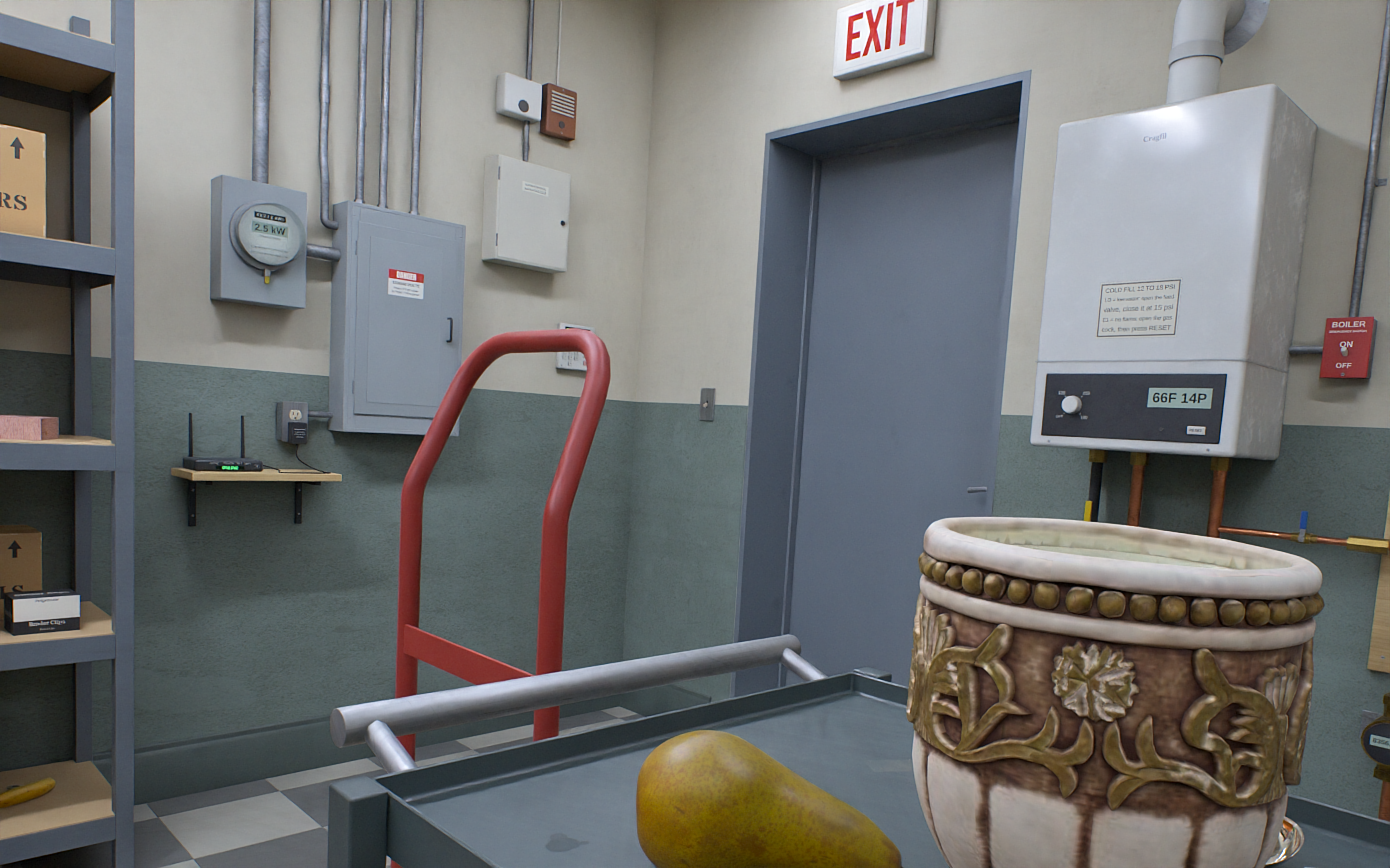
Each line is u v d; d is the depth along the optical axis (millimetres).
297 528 2798
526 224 3122
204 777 2677
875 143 3088
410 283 2842
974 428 2896
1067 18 2395
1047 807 286
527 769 619
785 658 870
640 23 3457
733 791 453
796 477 3381
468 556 3206
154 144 2438
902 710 811
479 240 3105
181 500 2574
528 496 3346
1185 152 1918
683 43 3400
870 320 3162
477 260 3108
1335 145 1991
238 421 2652
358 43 2766
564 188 3208
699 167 3357
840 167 3235
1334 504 2008
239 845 2368
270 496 2735
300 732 2854
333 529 2874
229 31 2529
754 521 3270
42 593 2088
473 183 3068
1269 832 294
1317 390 2025
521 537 3345
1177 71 2044
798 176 3232
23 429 2010
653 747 679
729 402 3280
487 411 3195
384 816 524
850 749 702
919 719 330
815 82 2976
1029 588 287
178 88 2461
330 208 2763
